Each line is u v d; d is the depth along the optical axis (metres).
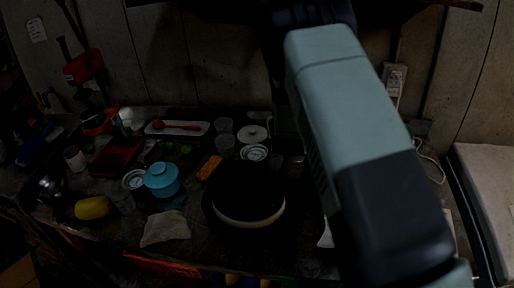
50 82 1.180
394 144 0.186
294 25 0.243
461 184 0.840
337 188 0.182
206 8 0.844
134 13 0.892
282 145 0.566
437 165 0.828
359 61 0.221
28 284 1.292
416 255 0.142
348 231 0.170
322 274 0.593
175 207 0.780
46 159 0.901
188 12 0.867
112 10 0.892
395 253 0.147
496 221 0.624
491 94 0.827
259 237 0.688
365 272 0.153
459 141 0.992
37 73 1.155
